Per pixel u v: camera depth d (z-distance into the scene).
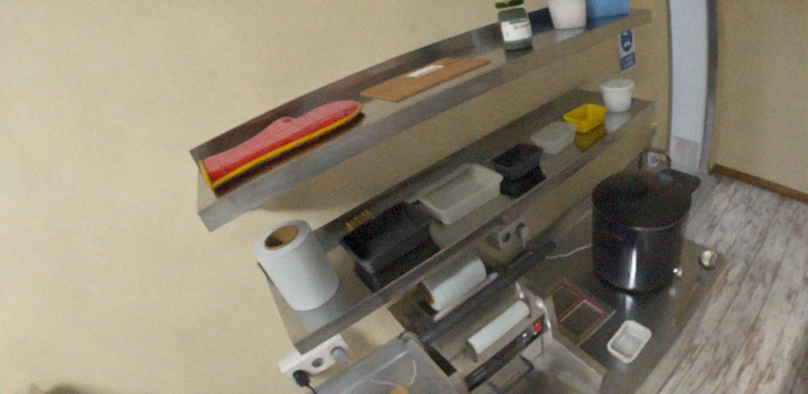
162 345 0.771
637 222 0.982
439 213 0.887
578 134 1.031
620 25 0.860
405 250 0.780
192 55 0.631
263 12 0.676
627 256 1.051
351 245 0.837
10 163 0.477
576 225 1.498
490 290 0.742
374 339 1.140
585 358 0.852
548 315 0.897
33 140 0.497
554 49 0.752
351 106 0.628
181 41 0.610
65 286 0.603
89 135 0.564
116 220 0.641
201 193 0.547
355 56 0.815
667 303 1.034
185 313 0.785
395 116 0.607
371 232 0.858
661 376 1.177
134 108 0.601
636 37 1.396
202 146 0.697
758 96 2.069
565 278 1.263
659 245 0.977
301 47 0.744
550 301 0.887
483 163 1.037
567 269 1.311
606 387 0.885
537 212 1.368
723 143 2.520
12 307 0.531
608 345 0.952
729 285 1.802
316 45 0.760
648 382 1.034
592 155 0.959
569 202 1.470
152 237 0.696
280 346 0.961
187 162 0.694
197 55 0.637
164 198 0.688
